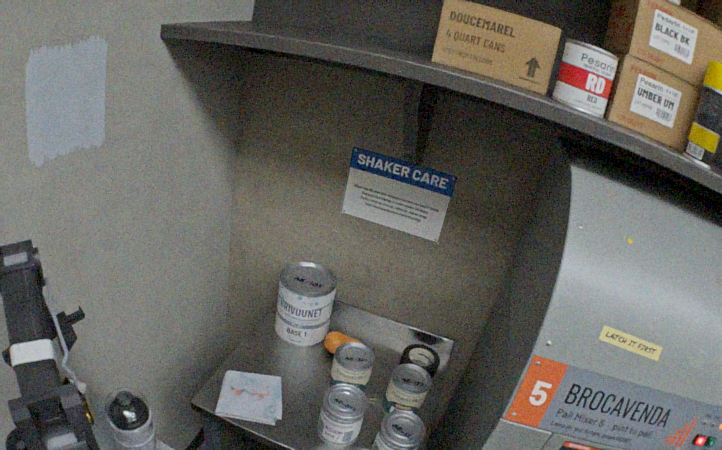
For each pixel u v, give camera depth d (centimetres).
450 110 112.5
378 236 134.7
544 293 70.9
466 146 115.0
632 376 62.2
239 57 120.5
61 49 61.9
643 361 61.5
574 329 64.5
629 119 70.9
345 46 77.6
